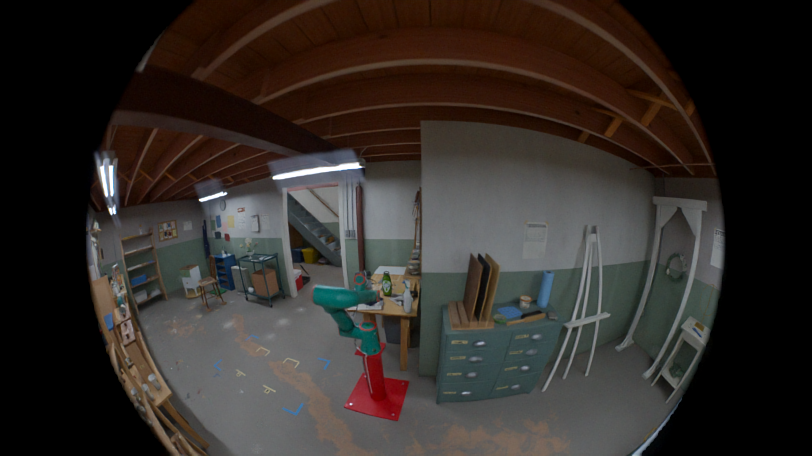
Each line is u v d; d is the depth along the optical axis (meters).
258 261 2.546
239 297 2.838
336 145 1.808
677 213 0.574
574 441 0.468
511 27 0.408
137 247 1.236
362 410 1.171
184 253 2.734
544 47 0.448
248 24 0.206
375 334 1.205
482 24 0.442
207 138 1.091
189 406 0.467
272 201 2.913
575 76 0.455
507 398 1.179
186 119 0.306
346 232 2.788
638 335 1.014
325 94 0.997
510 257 1.324
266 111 0.771
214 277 2.391
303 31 0.438
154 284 1.668
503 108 0.907
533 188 1.215
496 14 0.356
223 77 0.494
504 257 1.329
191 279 2.309
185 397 0.519
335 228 5.864
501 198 1.262
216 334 1.652
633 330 1.036
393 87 0.952
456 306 1.301
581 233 1.209
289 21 0.344
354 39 0.554
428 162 1.279
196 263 3.130
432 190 1.310
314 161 1.505
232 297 2.777
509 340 1.055
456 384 1.163
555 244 1.260
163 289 1.776
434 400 1.301
